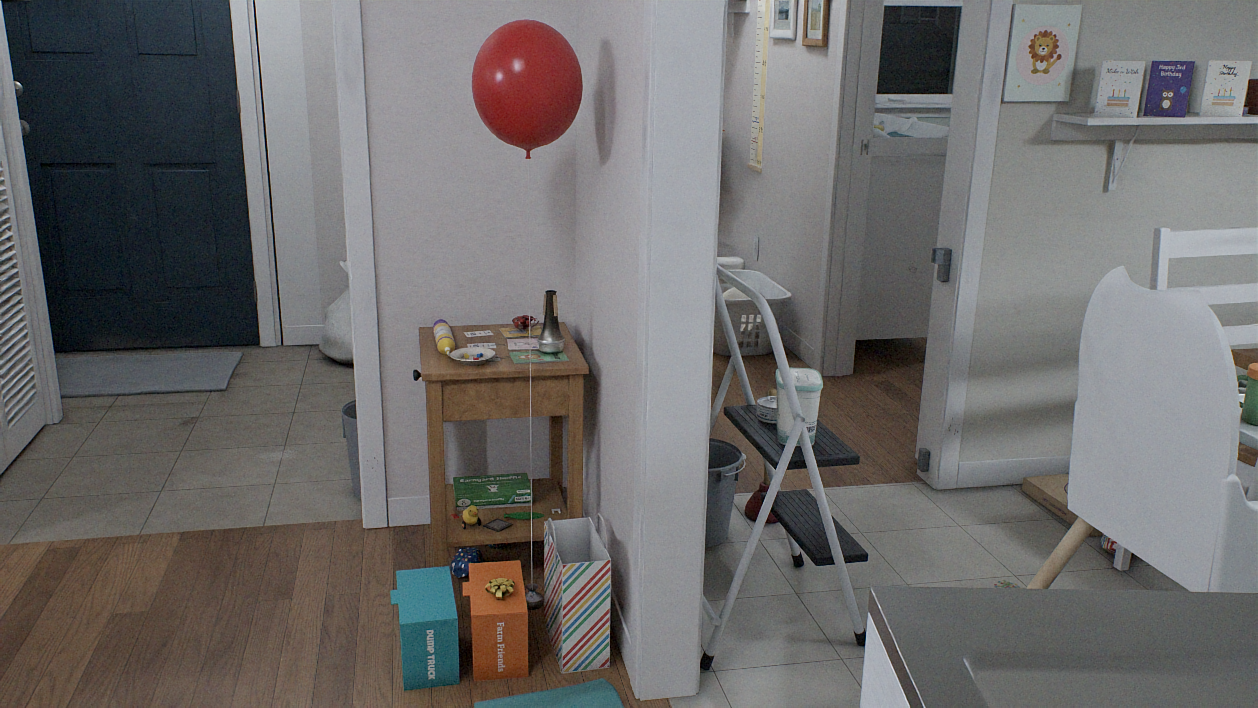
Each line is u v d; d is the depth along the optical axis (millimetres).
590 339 2838
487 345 2807
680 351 2148
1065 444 3519
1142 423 1781
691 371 2165
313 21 4508
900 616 1066
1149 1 3135
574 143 2940
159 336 4757
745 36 5403
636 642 2333
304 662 2490
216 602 2738
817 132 4515
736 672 2476
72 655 2509
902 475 3573
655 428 2186
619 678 2446
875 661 1094
